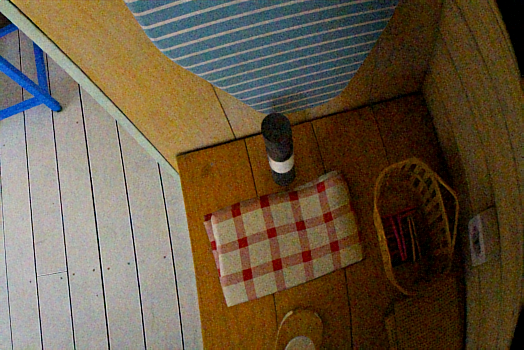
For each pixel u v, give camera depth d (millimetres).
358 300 596
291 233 675
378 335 561
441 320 489
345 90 612
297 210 677
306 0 368
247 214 717
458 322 463
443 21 389
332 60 466
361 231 619
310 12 385
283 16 395
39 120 2075
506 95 239
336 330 603
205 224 752
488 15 215
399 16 419
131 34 488
